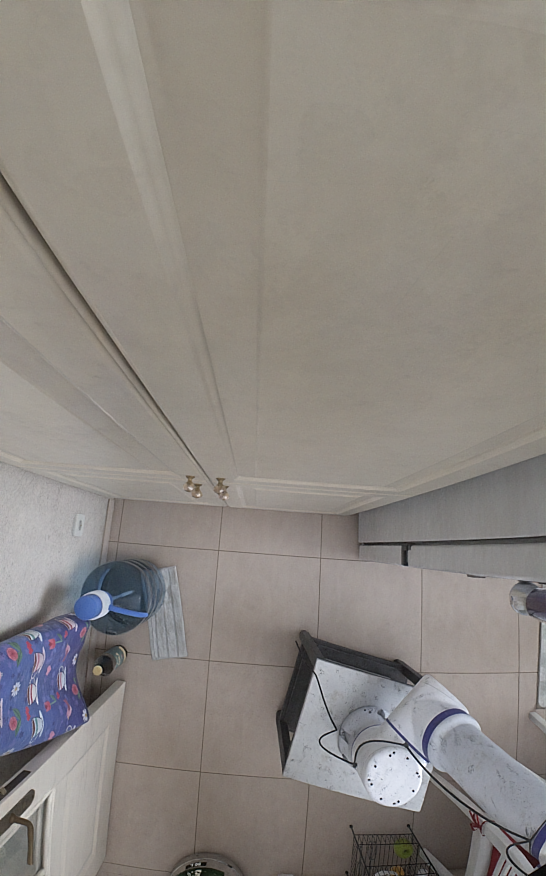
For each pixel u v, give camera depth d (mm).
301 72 141
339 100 150
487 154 164
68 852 1246
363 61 135
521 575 749
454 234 211
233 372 423
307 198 197
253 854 1685
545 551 689
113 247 240
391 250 227
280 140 168
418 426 535
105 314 315
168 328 330
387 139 163
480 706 1854
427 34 124
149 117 167
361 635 1946
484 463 709
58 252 248
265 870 1663
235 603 1984
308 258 239
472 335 307
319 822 1725
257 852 1687
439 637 1940
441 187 184
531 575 719
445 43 125
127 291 283
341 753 1330
